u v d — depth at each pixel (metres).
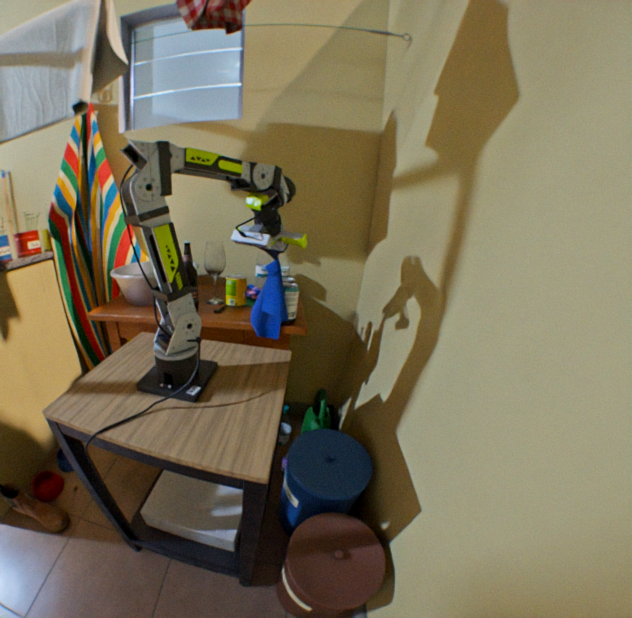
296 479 0.734
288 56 0.686
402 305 0.726
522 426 0.268
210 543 0.733
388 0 0.496
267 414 0.481
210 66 0.791
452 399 0.455
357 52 0.636
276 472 1.195
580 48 0.114
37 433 1.063
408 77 0.515
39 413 1.081
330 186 0.950
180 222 1.108
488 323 0.363
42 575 0.645
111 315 0.844
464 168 0.383
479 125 0.310
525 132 0.222
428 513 0.455
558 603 0.141
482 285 0.377
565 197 0.188
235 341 0.890
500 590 0.219
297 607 0.555
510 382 0.304
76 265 1.138
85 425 0.423
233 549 0.719
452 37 0.300
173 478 0.872
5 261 0.803
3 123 0.491
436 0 0.303
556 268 0.218
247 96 0.796
